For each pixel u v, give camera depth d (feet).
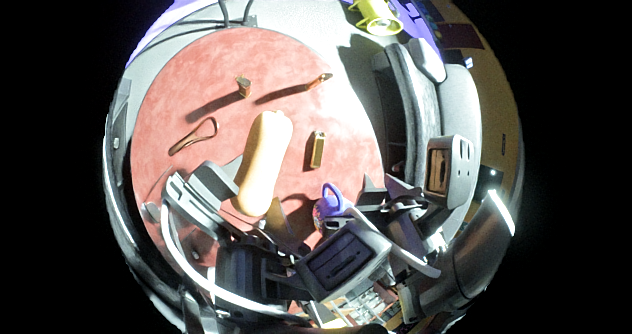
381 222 0.411
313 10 2.175
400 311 8.319
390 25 2.403
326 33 2.511
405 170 2.979
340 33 2.643
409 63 1.915
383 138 3.825
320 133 1.052
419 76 2.092
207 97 0.689
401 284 0.218
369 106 3.407
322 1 2.138
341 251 0.196
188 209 0.203
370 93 3.353
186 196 0.201
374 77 3.326
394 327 6.006
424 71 2.292
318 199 1.180
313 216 1.033
